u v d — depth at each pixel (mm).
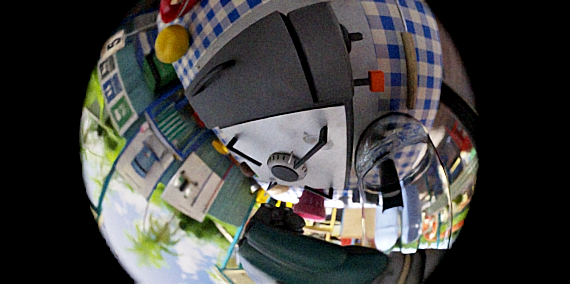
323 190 439
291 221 89
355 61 128
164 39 92
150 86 641
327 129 144
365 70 130
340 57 74
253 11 111
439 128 392
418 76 78
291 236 52
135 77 512
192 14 106
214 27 140
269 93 121
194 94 120
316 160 202
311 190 232
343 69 81
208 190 1584
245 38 82
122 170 409
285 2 91
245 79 116
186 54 198
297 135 176
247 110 149
